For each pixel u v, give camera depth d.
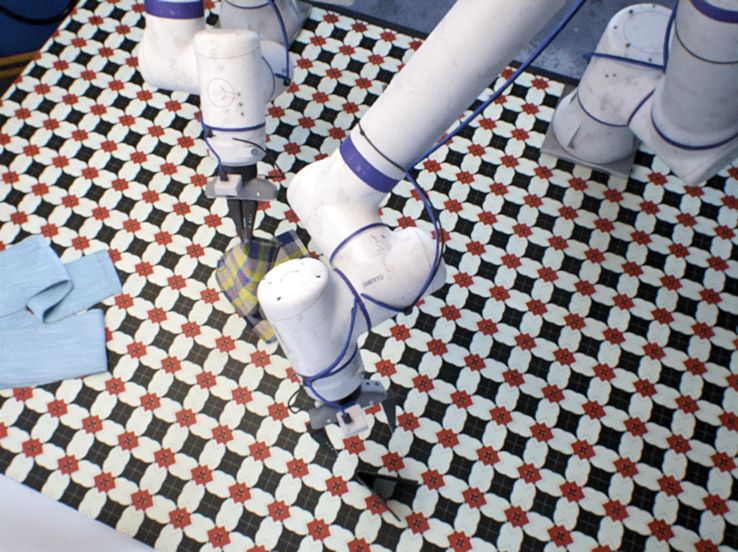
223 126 0.895
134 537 1.038
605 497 1.052
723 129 0.948
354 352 0.790
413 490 1.060
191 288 1.218
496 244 1.247
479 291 1.206
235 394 1.132
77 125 1.380
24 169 1.335
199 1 0.956
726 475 1.064
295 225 1.271
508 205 1.283
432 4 2.513
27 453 1.096
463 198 1.291
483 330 1.174
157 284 1.222
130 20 1.503
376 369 1.146
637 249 1.237
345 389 0.800
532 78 1.415
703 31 0.678
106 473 1.080
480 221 1.268
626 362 1.145
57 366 1.152
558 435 1.094
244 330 1.181
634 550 1.019
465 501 1.052
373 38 1.471
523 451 1.084
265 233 1.265
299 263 0.754
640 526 1.033
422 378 1.138
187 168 1.331
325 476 1.071
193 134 1.366
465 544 1.025
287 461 1.083
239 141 0.909
